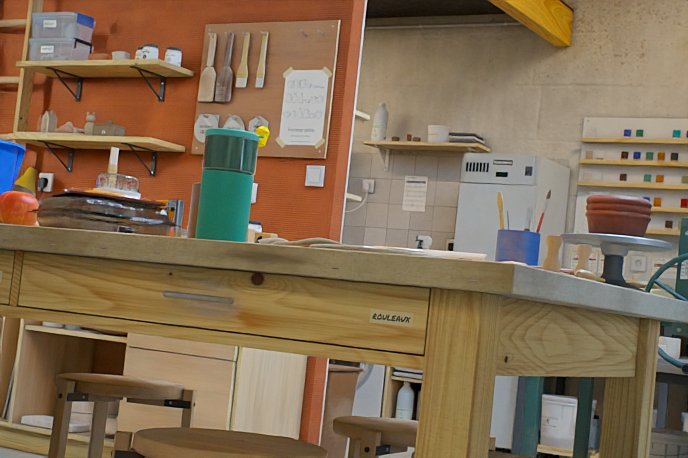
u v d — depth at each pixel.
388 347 1.772
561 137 6.883
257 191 4.927
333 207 4.752
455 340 1.717
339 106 4.778
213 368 4.373
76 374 3.094
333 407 4.926
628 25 6.760
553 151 6.897
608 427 2.447
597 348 2.219
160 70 5.075
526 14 6.327
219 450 1.876
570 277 1.834
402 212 7.321
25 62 5.310
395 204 7.350
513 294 1.660
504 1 6.100
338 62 4.802
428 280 1.702
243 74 4.975
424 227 7.237
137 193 2.730
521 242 2.414
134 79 5.309
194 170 5.094
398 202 7.341
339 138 4.763
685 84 6.565
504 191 6.482
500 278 1.649
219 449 1.888
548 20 6.599
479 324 1.704
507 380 6.359
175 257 1.925
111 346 5.201
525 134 6.993
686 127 6.521
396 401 6.706
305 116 4.832
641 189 6.606
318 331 1.833
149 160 5.219
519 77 7.050
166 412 4.454
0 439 4.937
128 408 4.543
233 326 1.910
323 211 4.763
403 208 7.316
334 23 4.812
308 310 1.846
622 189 6.658
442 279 1.692
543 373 1.988
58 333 4.792
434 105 7.301
